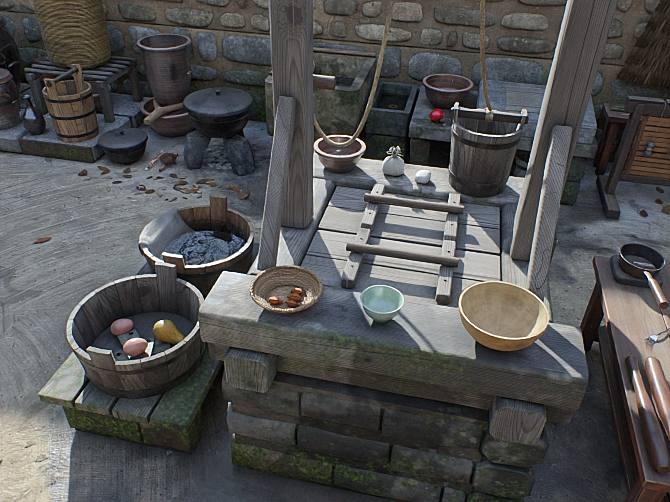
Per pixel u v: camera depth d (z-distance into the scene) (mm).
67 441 2014
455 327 1472
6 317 2510
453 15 3536
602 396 2226
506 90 3339
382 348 1425
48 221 3119
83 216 3166
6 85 3628
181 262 2115
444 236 1792
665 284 2113
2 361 2305
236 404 1757
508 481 1654
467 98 3606
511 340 1310
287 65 1528
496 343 1329
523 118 1882
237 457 1894
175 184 3456
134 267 2811
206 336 1543
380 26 3673
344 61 3743
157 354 1782
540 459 1571
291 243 1762
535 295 1436
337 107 3296
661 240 3096
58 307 2568
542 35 3504
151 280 2095
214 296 1550
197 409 1867
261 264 1591
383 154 3579
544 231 1456
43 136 3684
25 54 4333
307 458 1834
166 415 1819
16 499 1838
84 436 2032
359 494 1876
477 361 1387
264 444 1843
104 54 3813
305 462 1836
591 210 3329
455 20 3548
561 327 1479
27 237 2995
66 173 3549
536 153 1522
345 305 1530
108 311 2071
